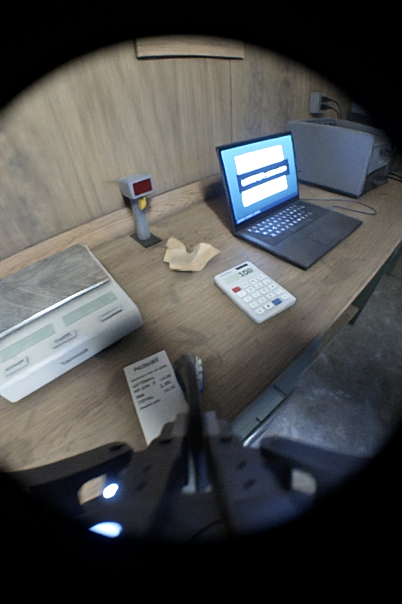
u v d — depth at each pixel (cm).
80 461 6.7
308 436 99.0
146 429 29.9
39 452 28.3
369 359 121.8
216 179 82.8
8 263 55.2
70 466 6.3
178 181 76.1
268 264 53.0
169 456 6.3
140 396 33.5
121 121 55.7
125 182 52.0
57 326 37.8
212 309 44.7
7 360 33.5
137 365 37.4
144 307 47.2
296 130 78.5
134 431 29.9
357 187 71.6
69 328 37.2
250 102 75.2
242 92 71.0
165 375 35.6
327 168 76.9
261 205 64.9
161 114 60.6
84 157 55.3
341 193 77.4
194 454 11.2
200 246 56.7
